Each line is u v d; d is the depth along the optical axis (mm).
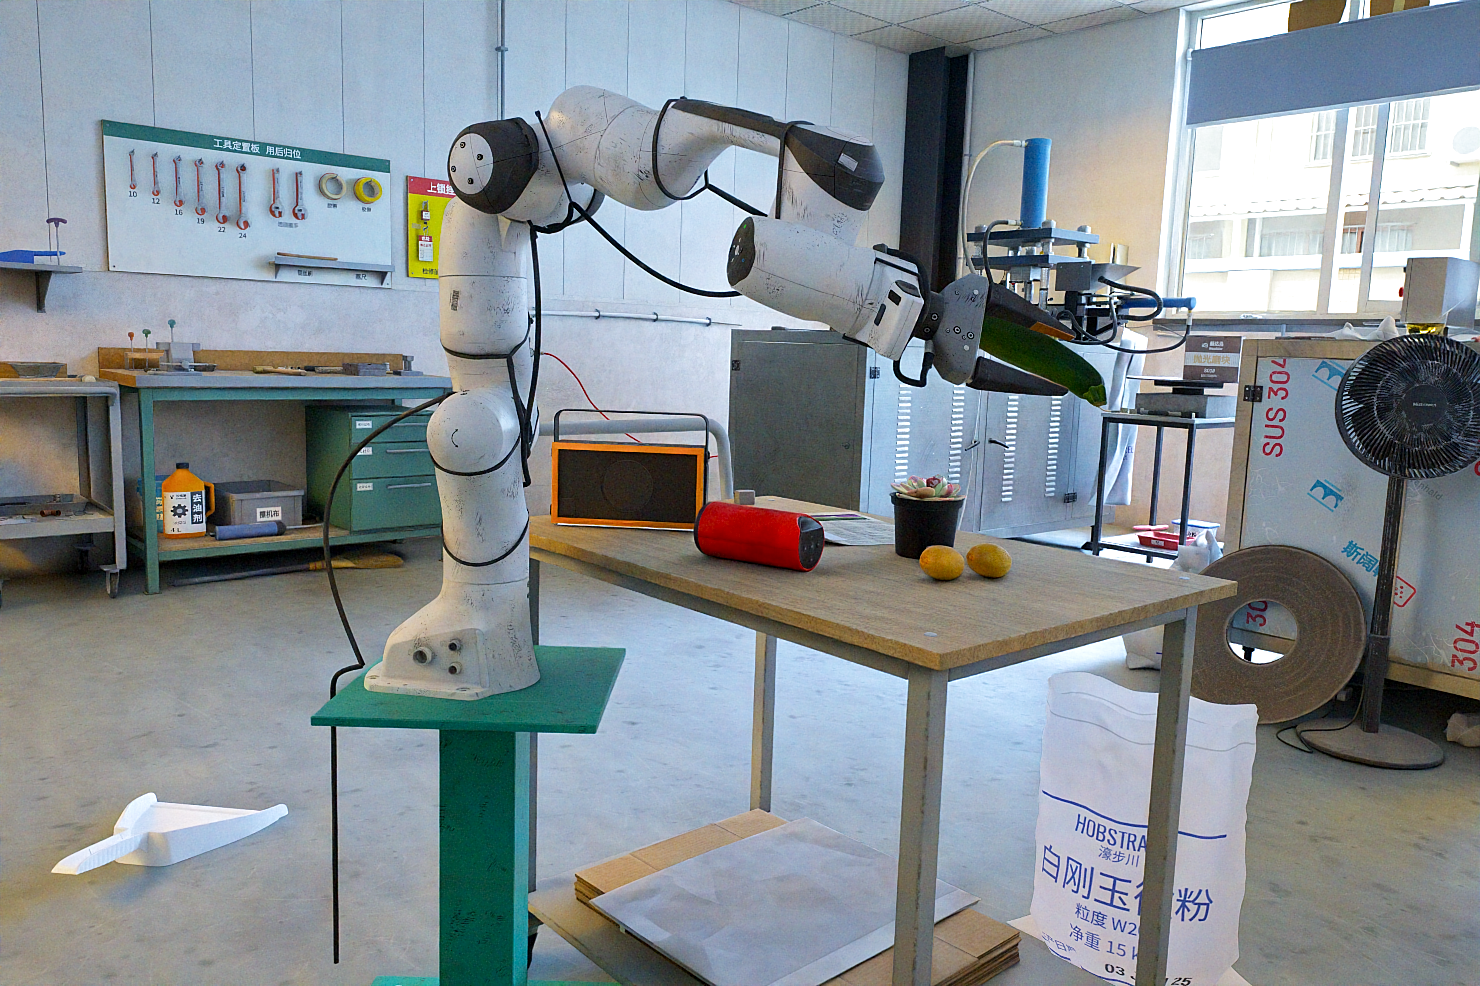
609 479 1678
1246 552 3420
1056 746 1888
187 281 4790
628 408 6367
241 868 2150
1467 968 1946
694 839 1894
